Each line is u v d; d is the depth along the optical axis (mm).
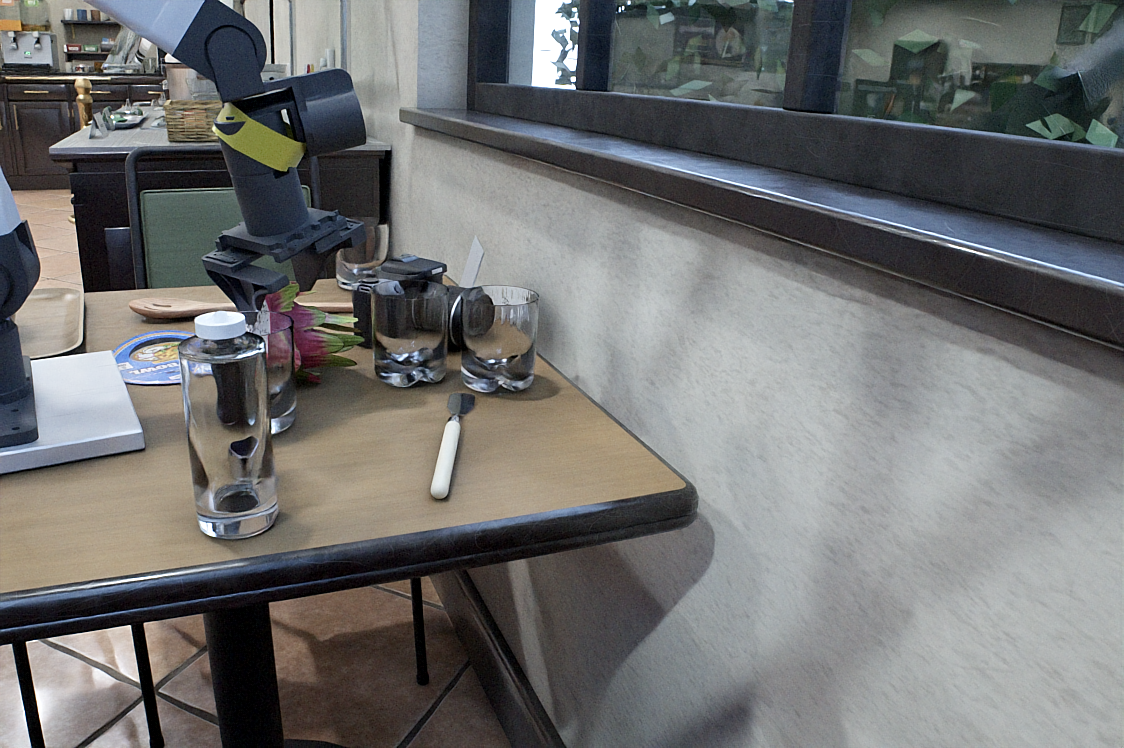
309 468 640
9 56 6188
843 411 565
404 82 1661
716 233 690
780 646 652
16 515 543
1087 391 395
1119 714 388
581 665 1046
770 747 673
